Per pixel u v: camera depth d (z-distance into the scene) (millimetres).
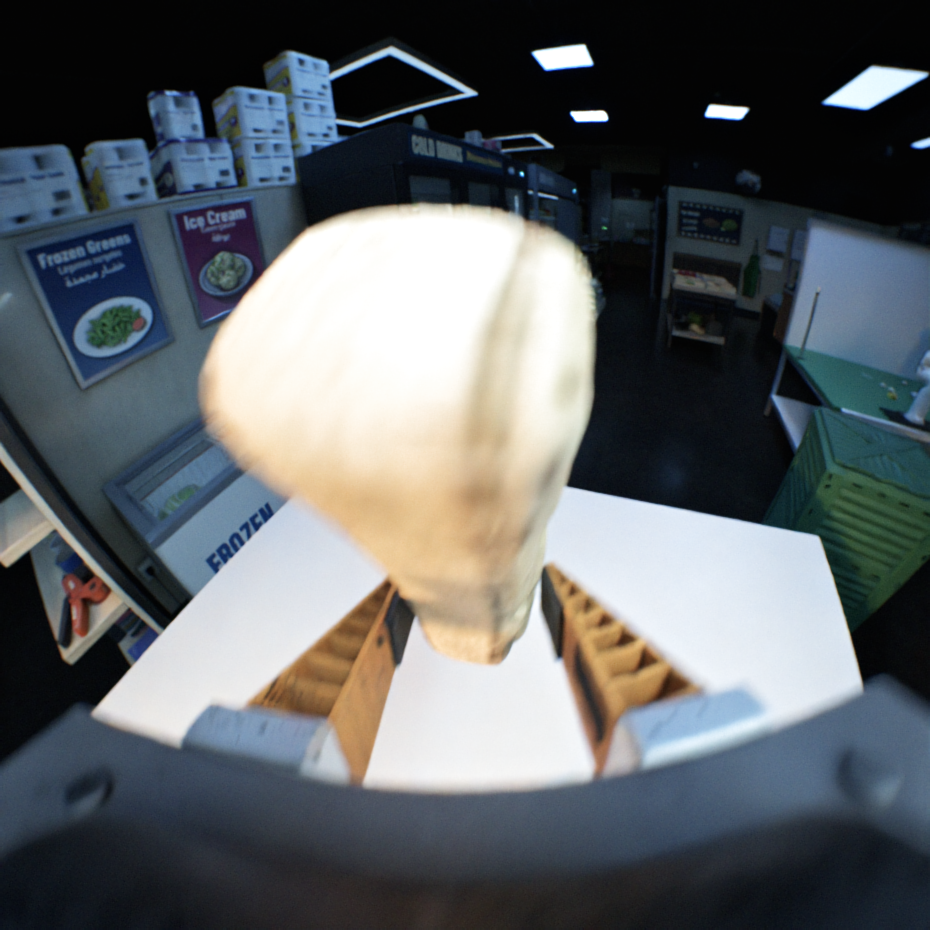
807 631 478
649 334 4598
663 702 54
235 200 1266
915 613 1101
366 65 3357
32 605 1456
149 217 962
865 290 1782
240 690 487
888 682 915
